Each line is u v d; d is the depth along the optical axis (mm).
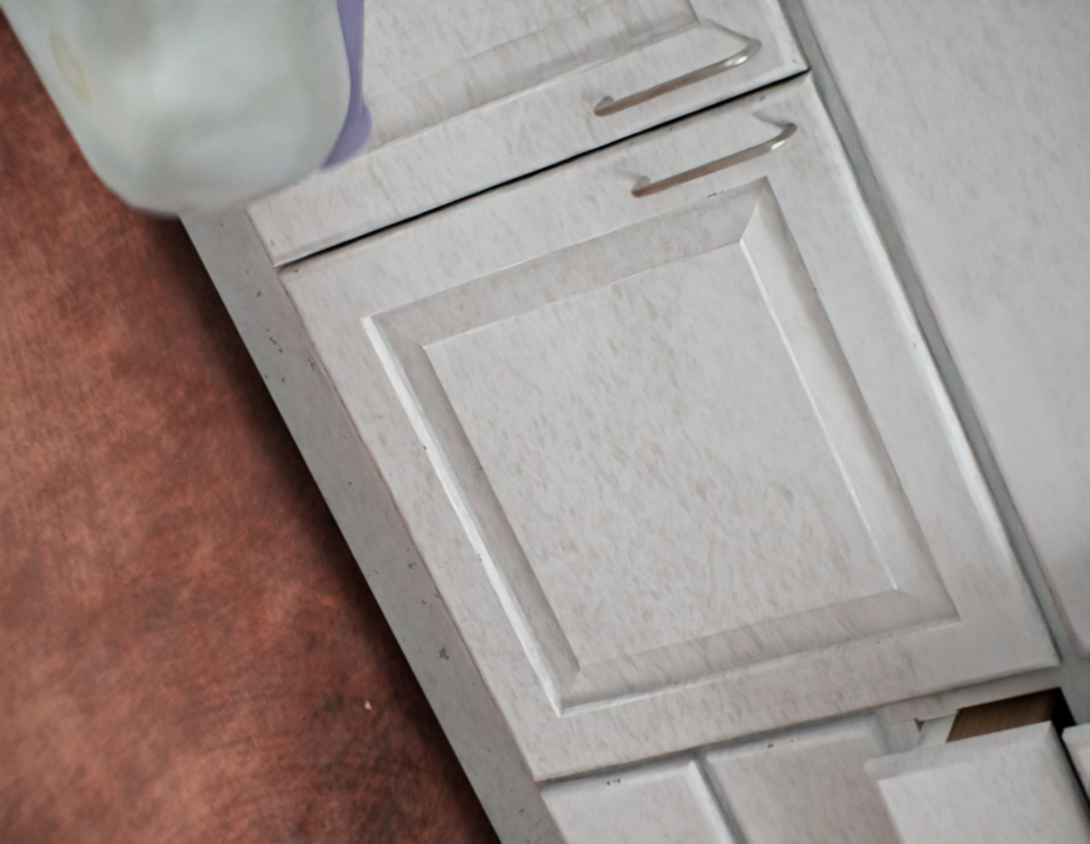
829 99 1599
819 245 1624
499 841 2072
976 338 1614
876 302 1627
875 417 1665
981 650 1716
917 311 1643
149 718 1725
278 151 104
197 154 102
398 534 1968
